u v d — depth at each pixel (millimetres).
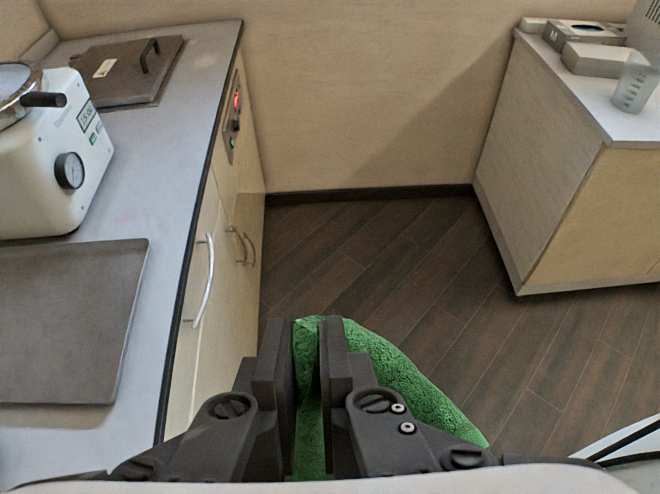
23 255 601
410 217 1817
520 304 1523
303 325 120
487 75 1416
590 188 1014
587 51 1029
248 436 73
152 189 699
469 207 1854
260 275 1627
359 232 1764
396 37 1292
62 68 619
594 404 1260
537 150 1232
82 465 410
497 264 1647
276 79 1390
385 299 1551
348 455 82
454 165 1762
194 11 1172
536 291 1438
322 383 89
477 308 1517
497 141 1523
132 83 903
